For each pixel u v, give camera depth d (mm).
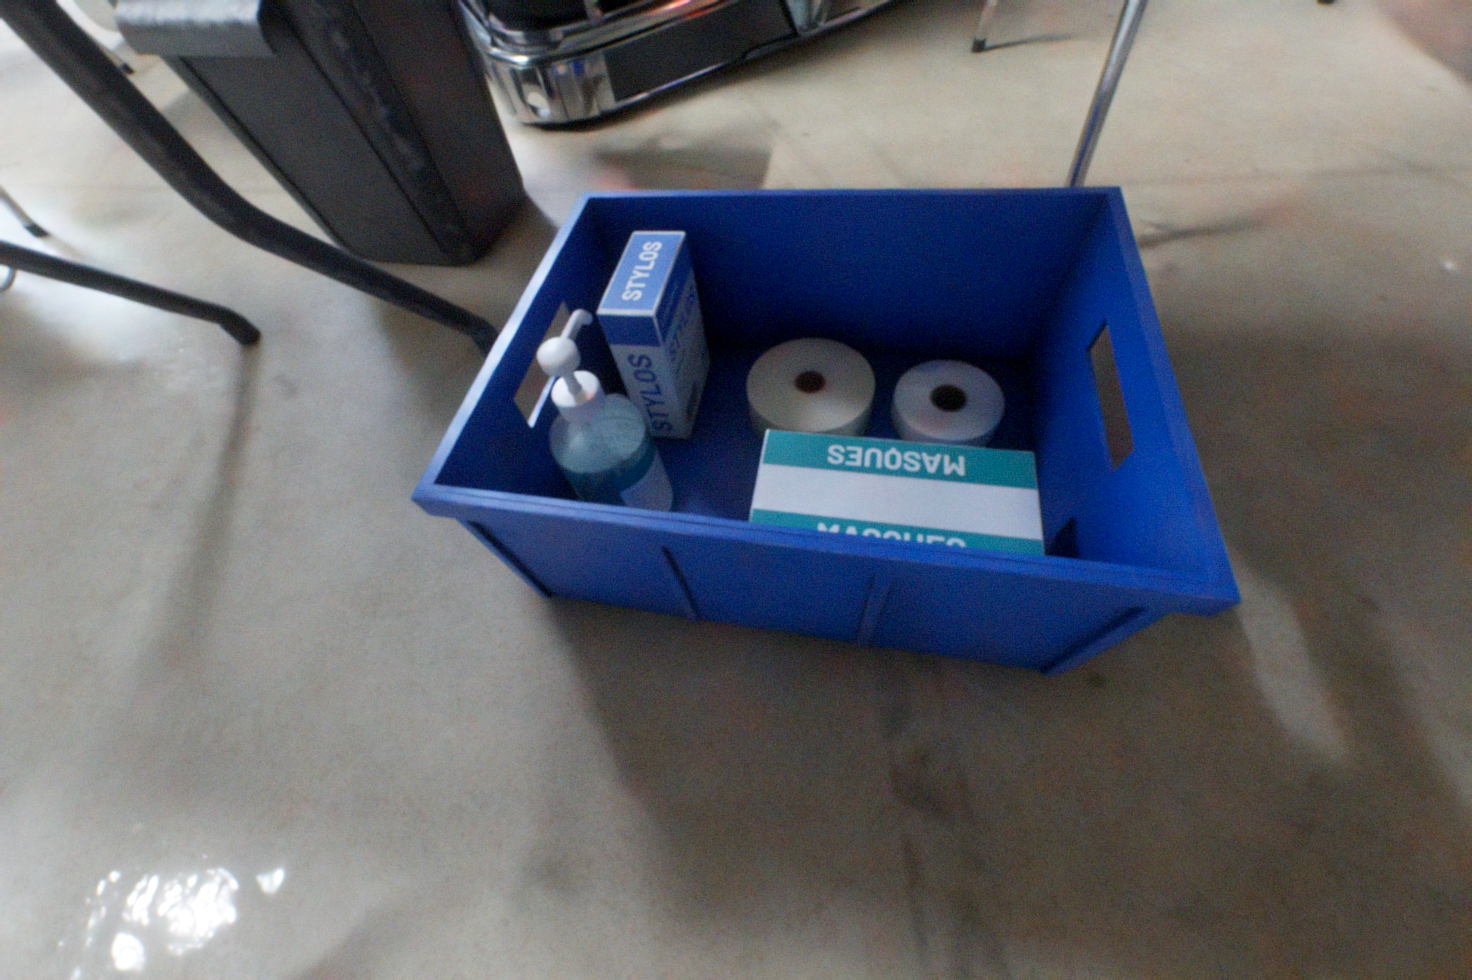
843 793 360
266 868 379
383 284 459
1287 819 326
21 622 513
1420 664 360
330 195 673
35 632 506
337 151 611
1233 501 431
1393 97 666
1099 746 355
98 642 492
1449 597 378
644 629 436
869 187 711
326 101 560
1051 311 465
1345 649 369
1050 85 786
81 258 859
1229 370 495
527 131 915
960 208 412
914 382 492
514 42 832
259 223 361
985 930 315
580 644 436
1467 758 333
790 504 376
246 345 698
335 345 676
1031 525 346
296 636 470
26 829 415
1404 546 399
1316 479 432
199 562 525
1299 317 516
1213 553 244
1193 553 250
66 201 968
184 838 397
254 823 396
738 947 325
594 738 397
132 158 1035
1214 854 322
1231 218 597
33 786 431
